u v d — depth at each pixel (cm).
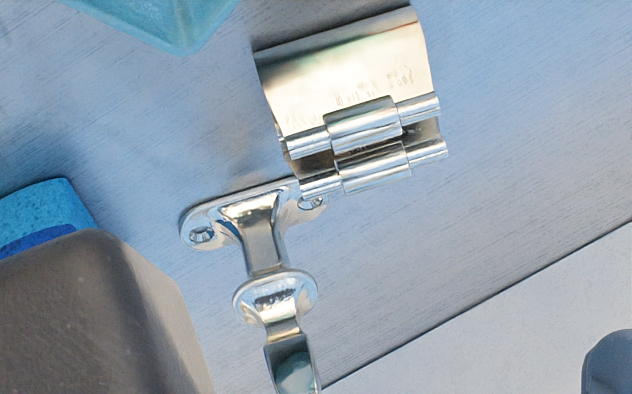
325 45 37.7
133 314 8.9
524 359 47.8
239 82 39.1
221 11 34.4
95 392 8.7
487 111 42.5
